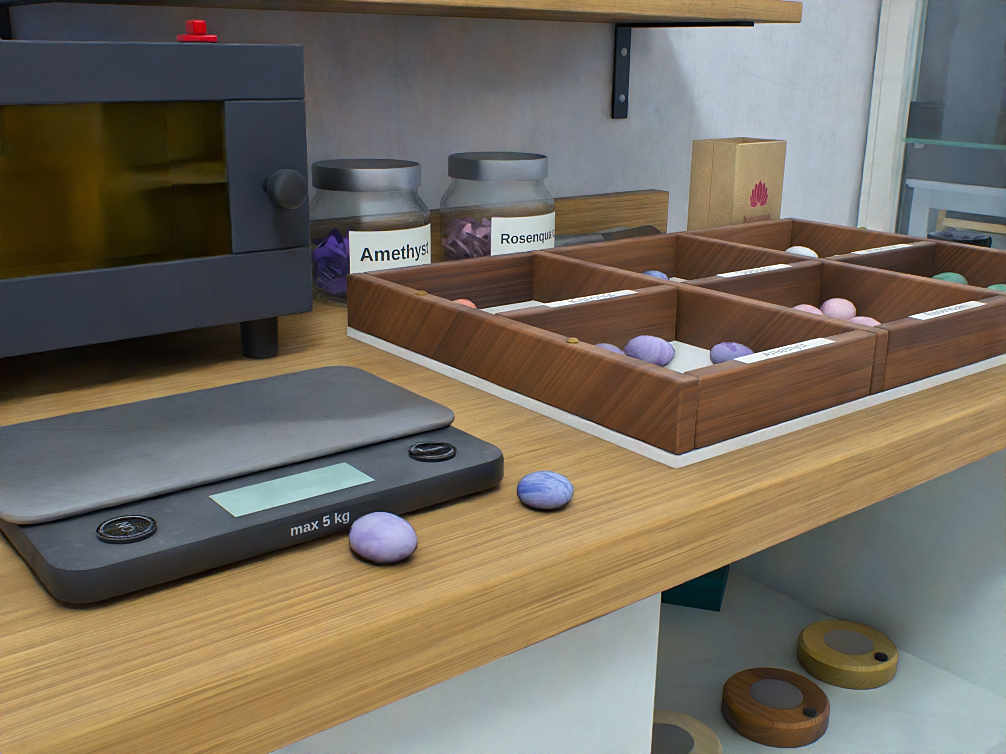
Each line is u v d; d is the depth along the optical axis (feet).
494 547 1.343
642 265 2.802
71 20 2.457
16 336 1.781
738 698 2.772
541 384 1.827
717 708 2.851
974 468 2.870
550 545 1.351
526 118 3.344
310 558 1.307
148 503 1.321
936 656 3.059
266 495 1.347
